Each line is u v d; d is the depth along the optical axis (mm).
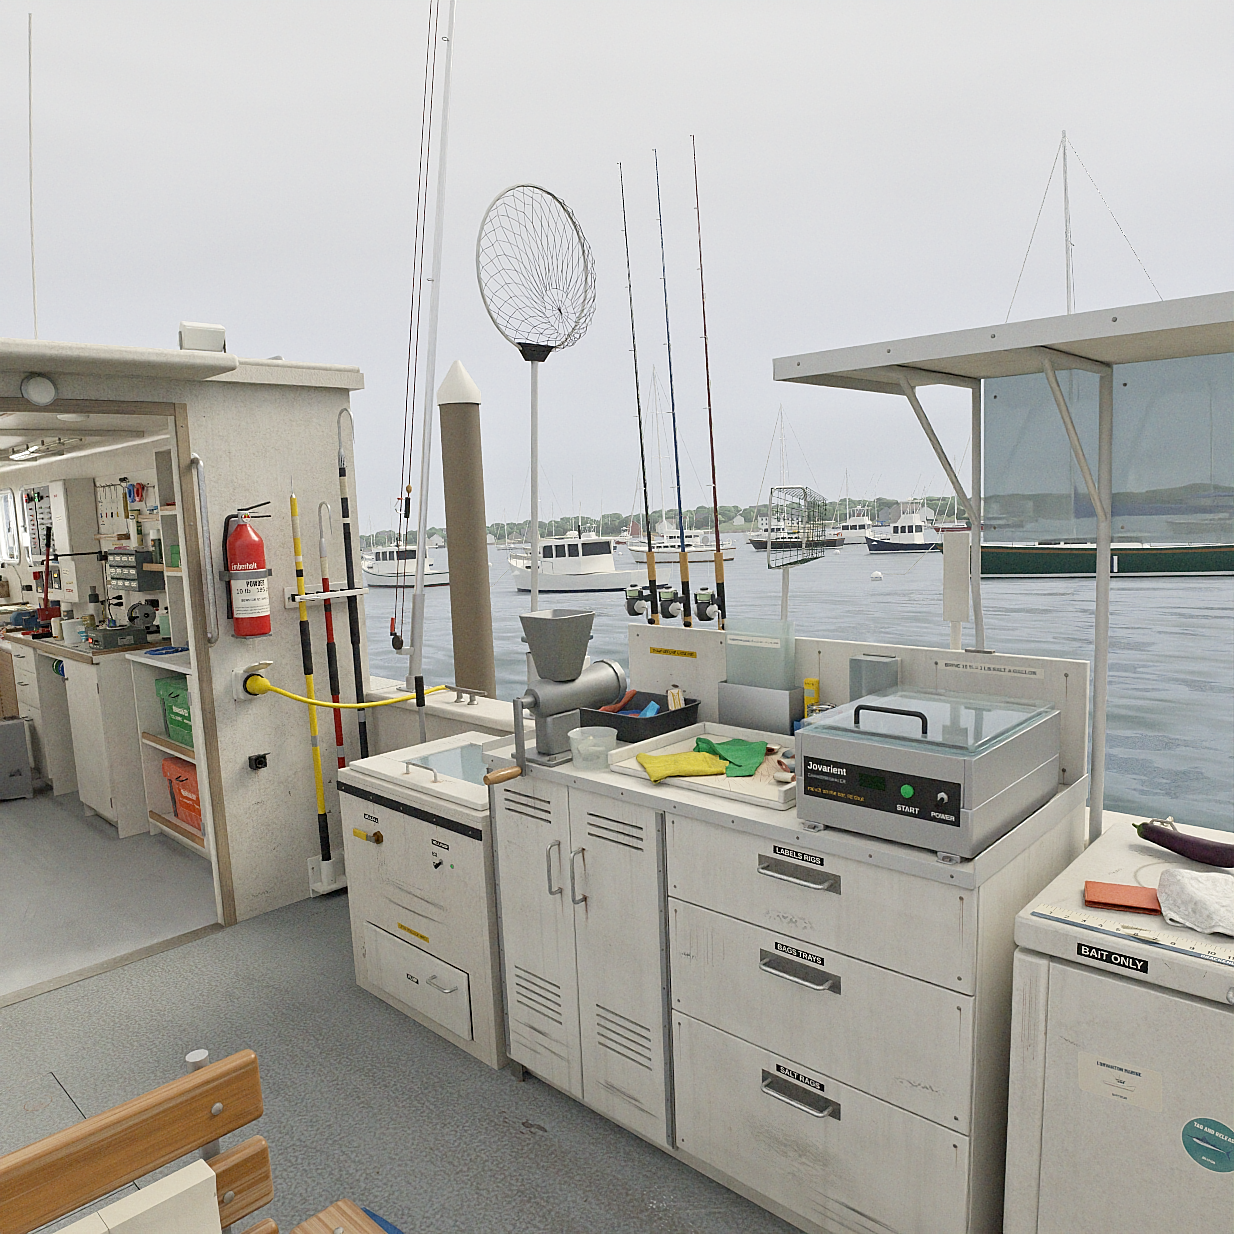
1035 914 1465
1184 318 1203
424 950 2691
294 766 3630
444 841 2549
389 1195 2051
